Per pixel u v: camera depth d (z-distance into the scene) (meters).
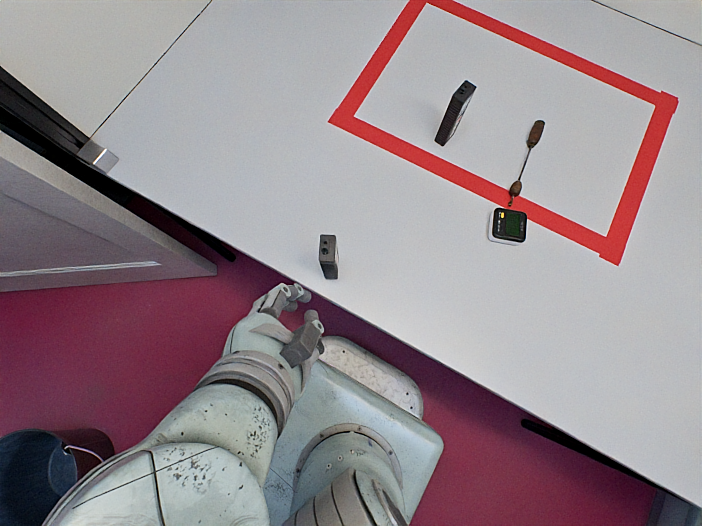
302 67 0.695
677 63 0.720
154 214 1.420
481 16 0.740
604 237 0.614
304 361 0.239
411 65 0.702
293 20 0.725
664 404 0.543
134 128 0.649
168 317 1.313
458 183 0.635
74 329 1.293
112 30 0.586
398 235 0.606
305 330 0.239
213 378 0.197
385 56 0.706
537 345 0.562
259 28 0.718
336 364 1.048
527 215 0.621
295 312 1.330
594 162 0.654
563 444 0.989
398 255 0.596
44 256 0.997
